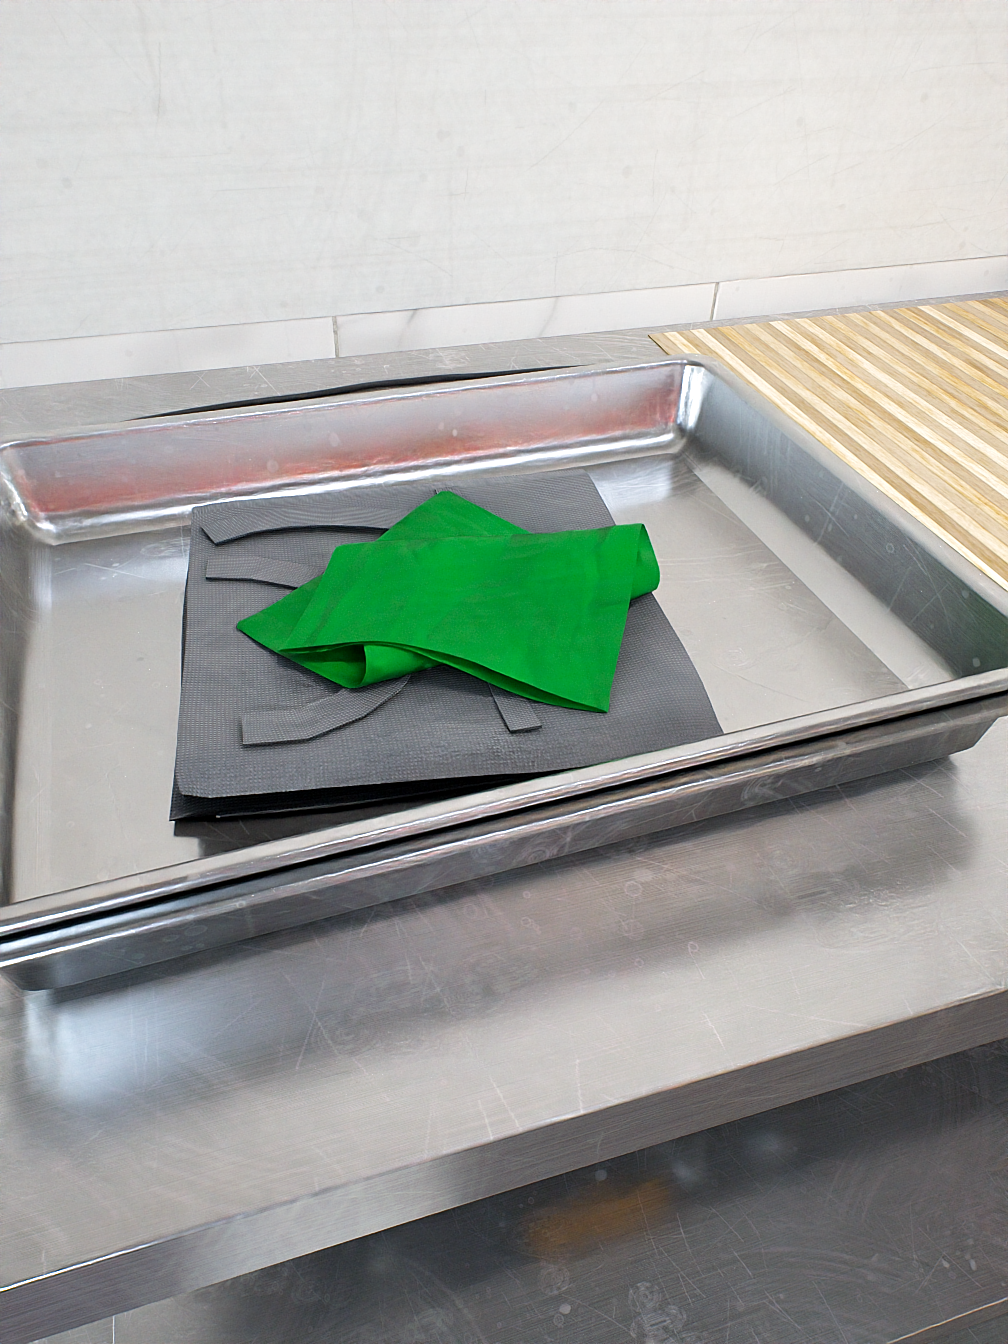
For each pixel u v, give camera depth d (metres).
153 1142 0.284
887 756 0.378
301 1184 0.276
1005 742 0.418
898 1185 0.709
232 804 0.351
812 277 0.799
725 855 0.368
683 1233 0.681
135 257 0.645
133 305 0.663
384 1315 0.640
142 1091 0.295
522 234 0.709
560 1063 0.304
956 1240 0.682
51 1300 0.267
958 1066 0.779
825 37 0.686
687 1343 0.632
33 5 0.552
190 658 0.397
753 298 0.795
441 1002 0.319
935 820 0.384
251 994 0.320
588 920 0.345
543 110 0.662
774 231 0.765
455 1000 0.320
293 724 0.362
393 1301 0.646
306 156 0.637
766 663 0.431
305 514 0.479
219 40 0.586
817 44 0.688
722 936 0.341
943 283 0.840
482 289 0.725
